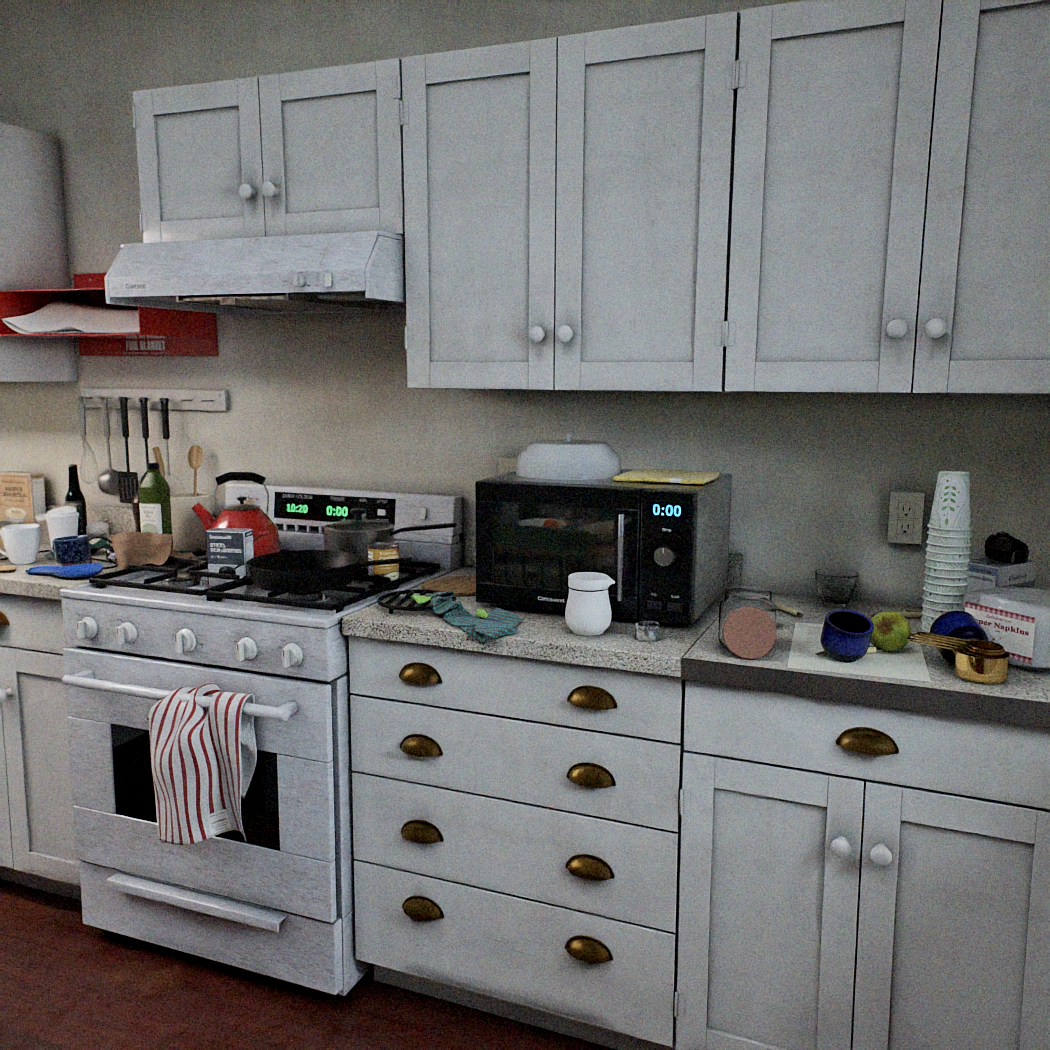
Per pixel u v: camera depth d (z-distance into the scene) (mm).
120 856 2373
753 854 1829
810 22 1832
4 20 2986
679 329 2016
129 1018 2192
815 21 1829
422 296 2225
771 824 1807
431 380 2248
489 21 2401
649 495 1965
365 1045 2100
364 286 2121
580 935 1992
